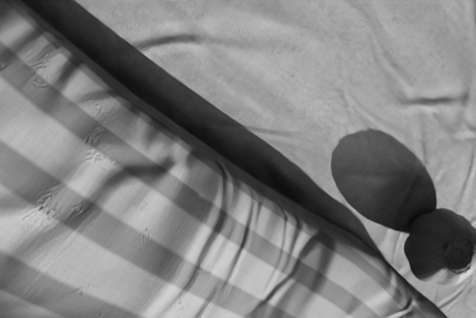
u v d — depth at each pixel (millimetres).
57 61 124
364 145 235
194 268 147
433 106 234
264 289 173
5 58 107
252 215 171
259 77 202
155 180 137
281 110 213
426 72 222
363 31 203
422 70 221
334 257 201
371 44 207
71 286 117
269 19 191
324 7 193
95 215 120
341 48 205
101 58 181
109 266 124
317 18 195
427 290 317
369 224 265
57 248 113
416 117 235
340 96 217
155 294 137
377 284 220
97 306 124
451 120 242
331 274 200
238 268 163
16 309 110
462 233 241
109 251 123
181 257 143
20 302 109
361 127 229
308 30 197
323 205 248
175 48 187
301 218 197
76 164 118
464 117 243
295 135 222
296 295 186
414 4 202
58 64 123
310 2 191
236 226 163
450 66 224
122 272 127
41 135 111
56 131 115
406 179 255
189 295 147
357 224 262
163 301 140
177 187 144
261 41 194
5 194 102
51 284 113
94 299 123
